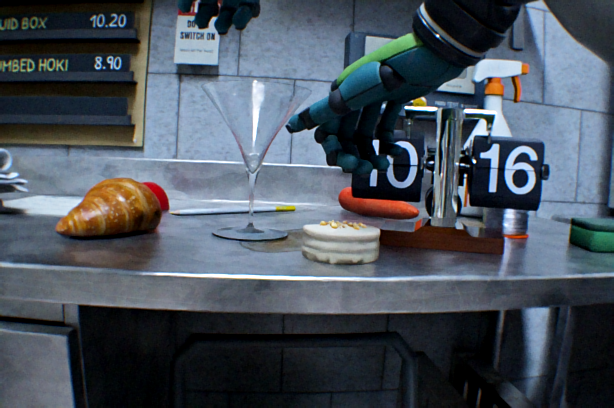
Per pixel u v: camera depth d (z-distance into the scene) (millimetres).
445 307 336
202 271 317
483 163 435
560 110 868
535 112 861
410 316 868
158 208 453
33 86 728
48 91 732
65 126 743
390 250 428
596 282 353
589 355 938
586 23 224
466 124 834
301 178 796
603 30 218
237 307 316
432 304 334
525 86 853
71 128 745
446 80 335
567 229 627
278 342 597
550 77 858
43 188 740
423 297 333
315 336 609
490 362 850
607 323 936
